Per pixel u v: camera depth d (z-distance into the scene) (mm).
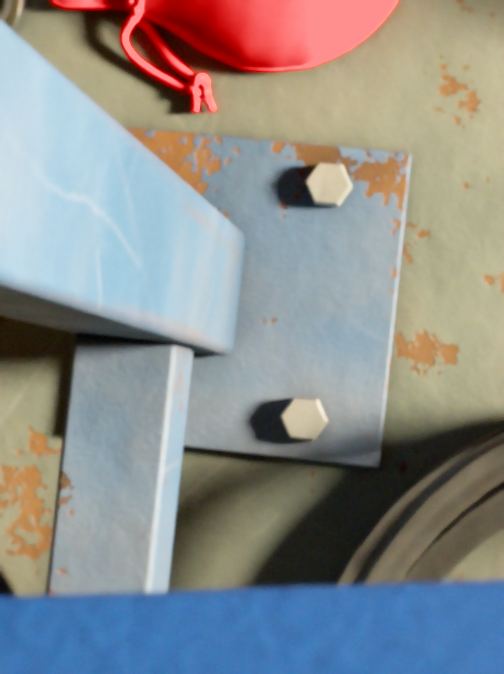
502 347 561
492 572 557
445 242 565
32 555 574
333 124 571
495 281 562
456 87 567
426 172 566
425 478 545
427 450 562
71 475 488
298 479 566
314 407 555
